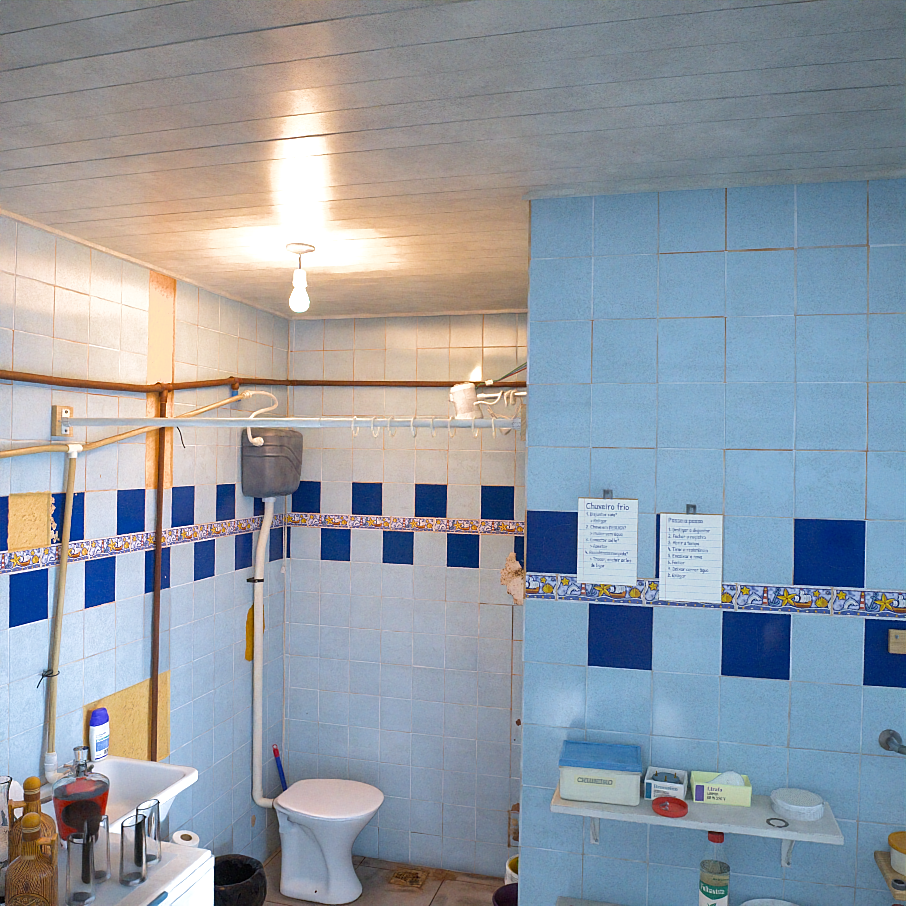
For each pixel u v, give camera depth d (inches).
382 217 85.77
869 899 68.84
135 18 46.16
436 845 142.00
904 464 68.64
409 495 143.99
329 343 148.36
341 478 147.43
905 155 64.97
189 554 119.78
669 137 62.75
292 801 130.82
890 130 60.10
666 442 73.94
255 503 138.98
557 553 76.45
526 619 77.16
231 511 131.32
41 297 90.37
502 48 49.37
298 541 149.55
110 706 103.07
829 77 51.99
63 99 56.97
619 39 47.96
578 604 75.89
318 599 148.38
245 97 56.81
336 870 130.41
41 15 45.70
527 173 71.74
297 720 149.27
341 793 134.44
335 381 146.66
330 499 147.96
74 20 46.45
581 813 68.55
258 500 139.99
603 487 75.39
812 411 70.67
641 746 74.18
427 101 57.23
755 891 71.37
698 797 69.68
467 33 47.64
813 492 70.57
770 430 71.57
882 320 69.23
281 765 145.34
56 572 93.25
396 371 144.89
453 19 46.08
